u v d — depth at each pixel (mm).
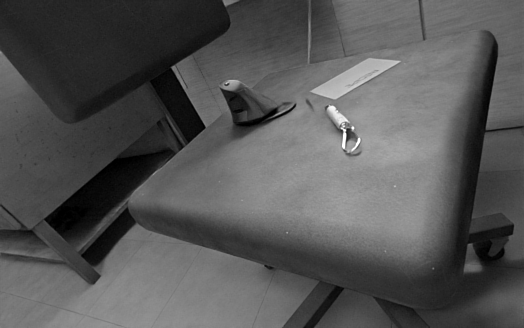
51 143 1042
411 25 876
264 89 642
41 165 1012
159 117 1439
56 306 1109
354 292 714
